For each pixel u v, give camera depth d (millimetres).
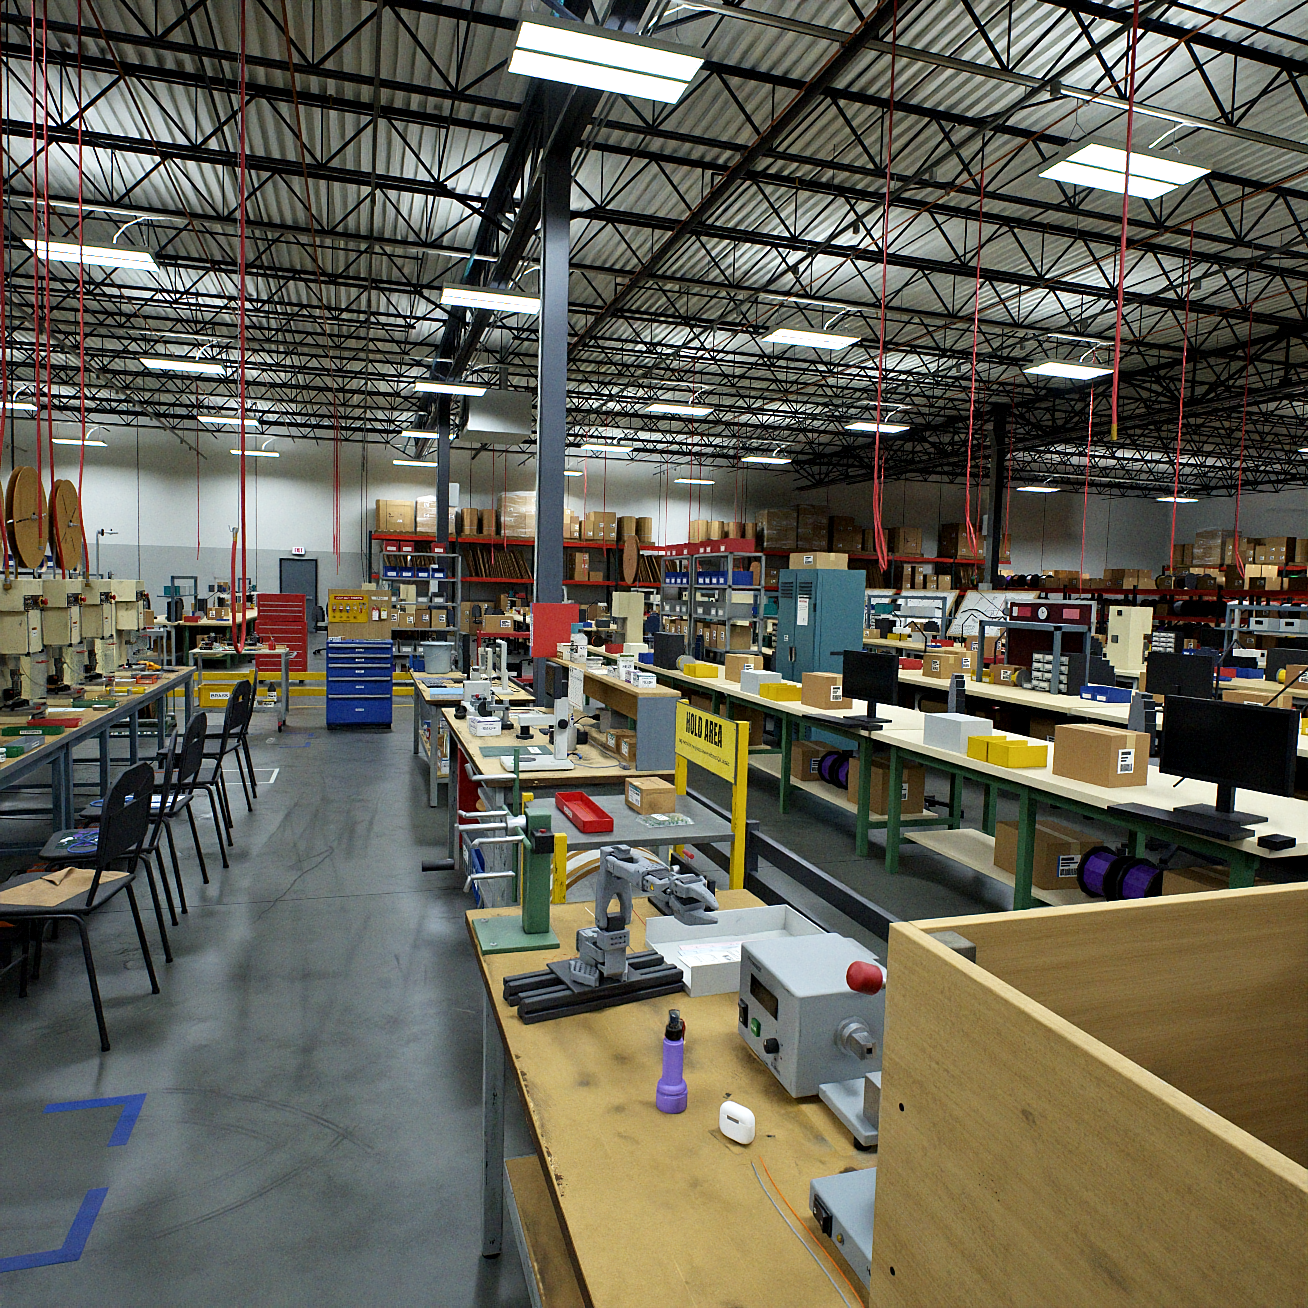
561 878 2324
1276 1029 808
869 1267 960
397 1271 2050
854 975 953
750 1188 1147
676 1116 1301
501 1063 2064
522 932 1948
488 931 1948
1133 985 753
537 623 4986
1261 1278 404
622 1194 1129
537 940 1906
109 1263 2042
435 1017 3269
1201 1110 446
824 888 3674
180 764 4173
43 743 4203
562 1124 1274
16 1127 2535
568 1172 1169
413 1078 2860
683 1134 1258
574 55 5773
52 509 5876
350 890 4588
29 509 5351
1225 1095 795
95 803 4298
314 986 3489
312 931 4037
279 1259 2074
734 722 2456
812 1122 1292
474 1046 3071
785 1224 1082
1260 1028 801
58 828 4524
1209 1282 429
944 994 628
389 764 7792
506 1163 2071
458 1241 2151
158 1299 1945
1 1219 2169
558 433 7615
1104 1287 490
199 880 4670
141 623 7313
